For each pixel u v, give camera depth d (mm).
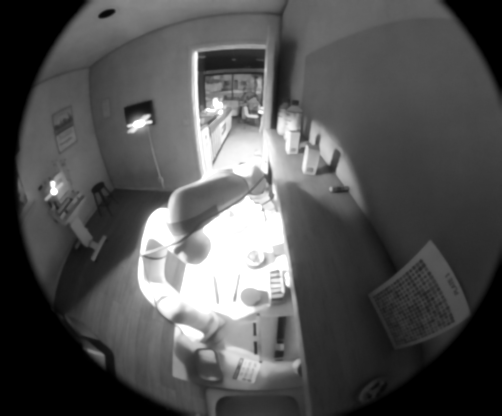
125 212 1788
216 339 328
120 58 1085
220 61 4302
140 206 1956
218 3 814
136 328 578
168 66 1359
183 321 223
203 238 266
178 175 2194
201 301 450
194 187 255
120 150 1857
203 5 797
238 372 215
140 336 524
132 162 1999
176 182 2259
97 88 1198
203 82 6690
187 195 231
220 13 1048
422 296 68
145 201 2067
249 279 566
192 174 2201
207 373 187
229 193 309
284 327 374
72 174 1098
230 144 4178
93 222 1425
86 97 1122
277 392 139
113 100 1408
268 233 786
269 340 344
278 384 171
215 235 751
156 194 2242
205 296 476
